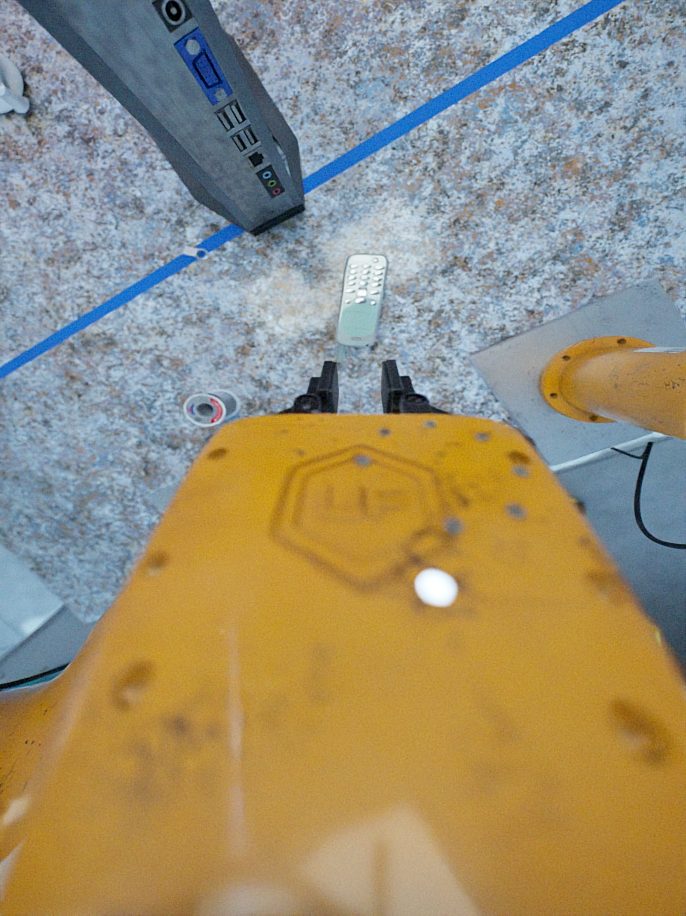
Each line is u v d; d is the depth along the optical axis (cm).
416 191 32.5
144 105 16.9
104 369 42.2
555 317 33.7
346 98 31.3
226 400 38.3
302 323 37.3
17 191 37.8
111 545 49.6
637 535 116.7
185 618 5.0
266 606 5.0
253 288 37.1
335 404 15.4
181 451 43.8
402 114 31.1
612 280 32.2
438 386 37.1
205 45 15.3
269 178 26.9
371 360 37.3
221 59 16.1
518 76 29.2
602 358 28.7
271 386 39.7
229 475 7.9
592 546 5.8
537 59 28.7
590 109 29.1
